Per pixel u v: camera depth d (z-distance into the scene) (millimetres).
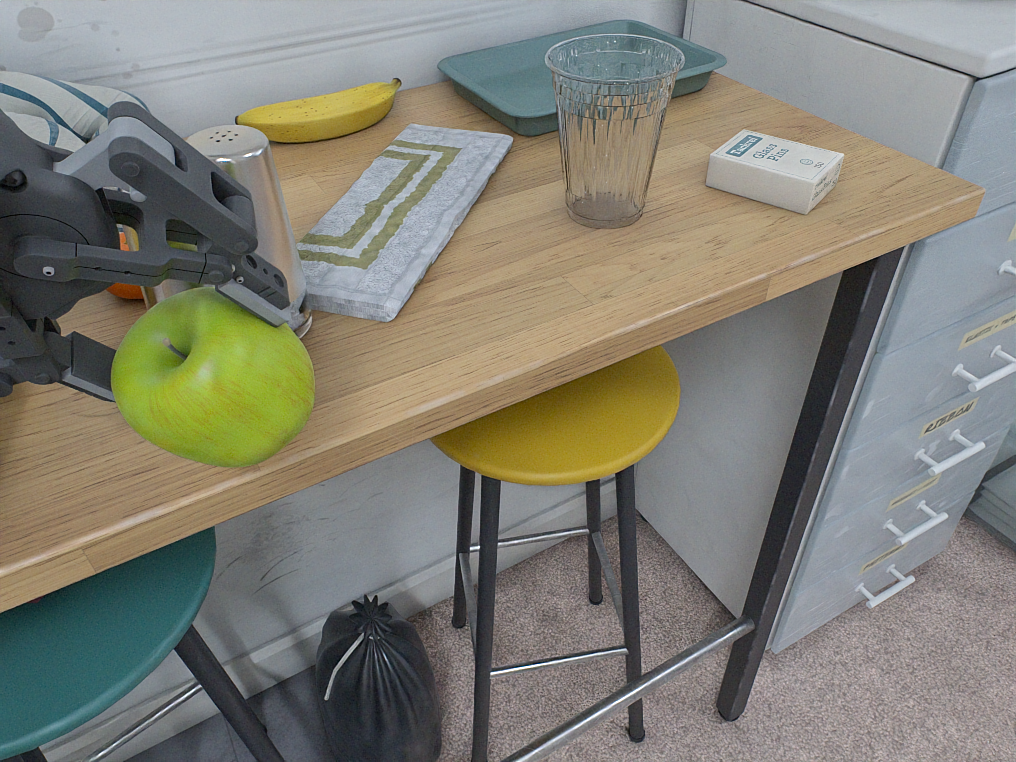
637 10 942
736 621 1063
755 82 898
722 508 1256
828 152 645
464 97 814
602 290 551
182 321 330
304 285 500
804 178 611
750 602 1053
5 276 277
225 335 317
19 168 247
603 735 1221
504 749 1207
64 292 290
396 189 645
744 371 1090
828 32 797
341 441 444
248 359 320
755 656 1116
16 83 625
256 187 439
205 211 274
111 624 654
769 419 1079
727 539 1274
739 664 1136
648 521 1492
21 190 251
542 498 1413
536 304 540
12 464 434
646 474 1436
